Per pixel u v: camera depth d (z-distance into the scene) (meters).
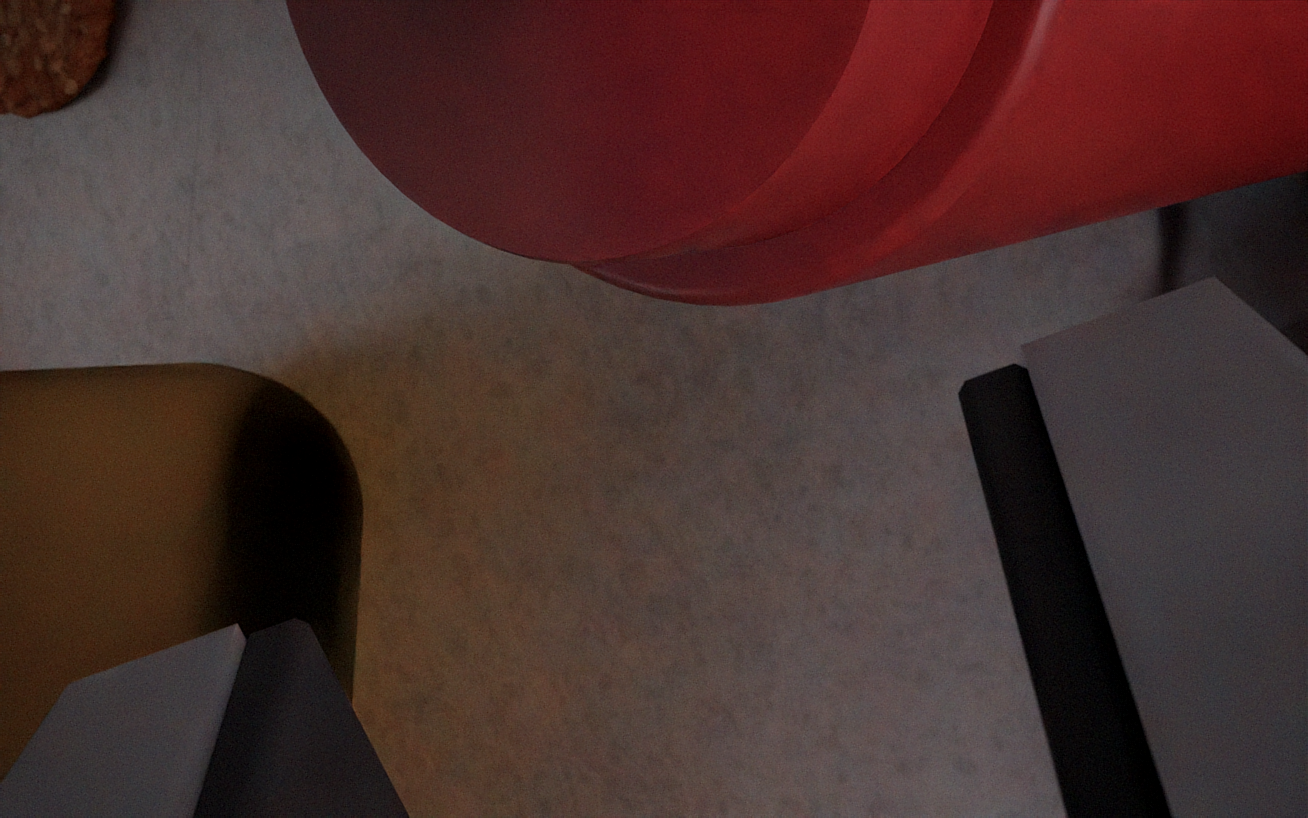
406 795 0.406
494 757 0.394
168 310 0.418
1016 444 0.062
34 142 0.430
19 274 0.438
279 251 0.402
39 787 0.065
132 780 0.063
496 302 0.379
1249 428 0.057
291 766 0.064
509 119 0.151
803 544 0.355
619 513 0.372
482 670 0.393
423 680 0.400
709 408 0.360
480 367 0.383
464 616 0.393
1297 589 0.050
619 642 0.376
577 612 0.380
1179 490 0.056
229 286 0.409
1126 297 0.321
